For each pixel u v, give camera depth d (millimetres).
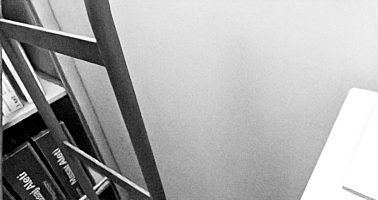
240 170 637
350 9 328
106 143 1050
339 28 347
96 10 275
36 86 564
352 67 363
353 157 260
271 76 447
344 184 232
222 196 752
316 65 391
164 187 964
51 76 1015
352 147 271
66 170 1009
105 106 898
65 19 751
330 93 401
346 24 340
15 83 841
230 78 503
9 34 473
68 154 669
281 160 537
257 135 540
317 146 466
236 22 432
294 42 392
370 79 357
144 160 399
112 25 291
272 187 599
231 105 539
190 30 499
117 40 302
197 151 706
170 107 672
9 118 808
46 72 1059
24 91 844
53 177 1050
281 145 516
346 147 272
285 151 518
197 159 727
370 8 316
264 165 576
